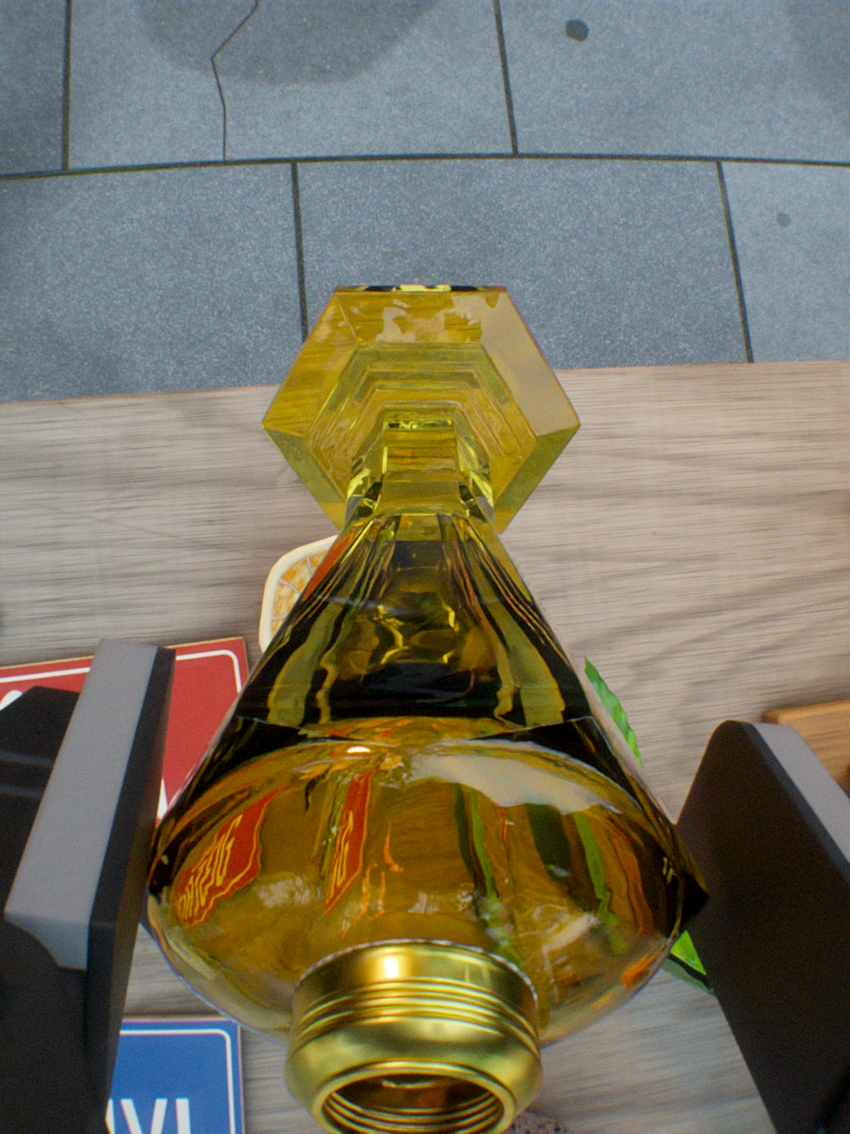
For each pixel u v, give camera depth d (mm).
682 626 493
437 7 1342
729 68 1399
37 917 55
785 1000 79
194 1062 429
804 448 514
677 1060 468
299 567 450
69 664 442
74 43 1262
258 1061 440
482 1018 75
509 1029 76
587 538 492
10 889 61
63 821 63
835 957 74
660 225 1350
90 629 453
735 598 499
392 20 1330
